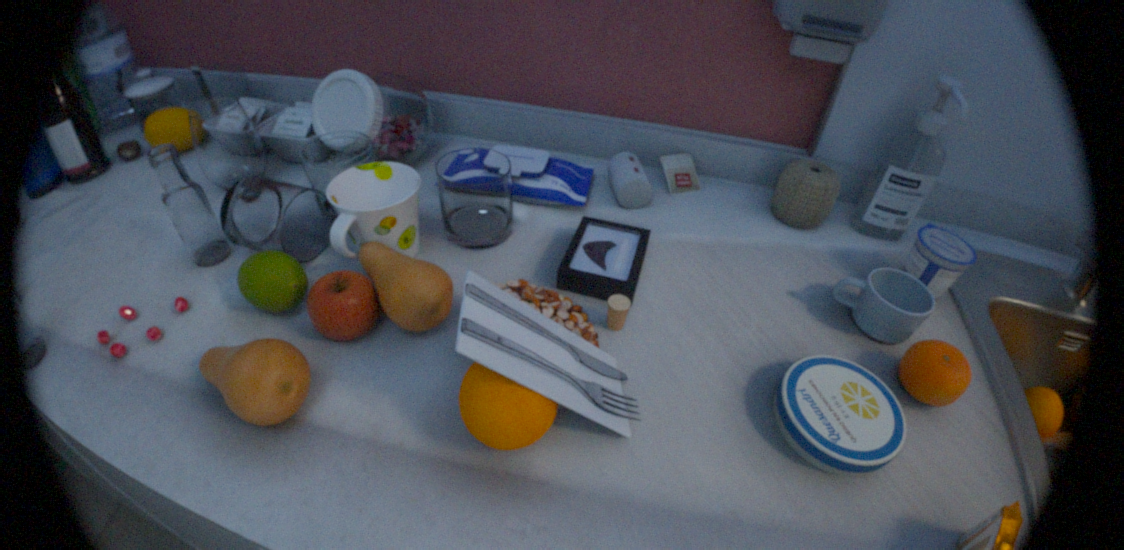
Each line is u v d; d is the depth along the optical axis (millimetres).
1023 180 552
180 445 346
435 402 392
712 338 457
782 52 567
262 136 631
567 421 384
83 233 541
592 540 315
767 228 600
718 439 376
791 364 436
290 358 353
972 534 291
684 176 653
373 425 373
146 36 794
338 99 573
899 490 342
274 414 341
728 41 577
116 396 372
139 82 694
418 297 405
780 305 495
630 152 693
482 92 712
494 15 632
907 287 471
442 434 371
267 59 768
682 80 624
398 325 422
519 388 324
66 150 590
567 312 454
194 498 316
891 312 431
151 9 751
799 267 544
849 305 477
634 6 580
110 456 330
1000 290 525
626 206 615
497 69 682
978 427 383
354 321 411
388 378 408
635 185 595
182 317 446
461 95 724
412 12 656
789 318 481
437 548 307
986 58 481
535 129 710
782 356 443
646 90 646
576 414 389
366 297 418
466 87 713
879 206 566
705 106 639
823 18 444
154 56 822
